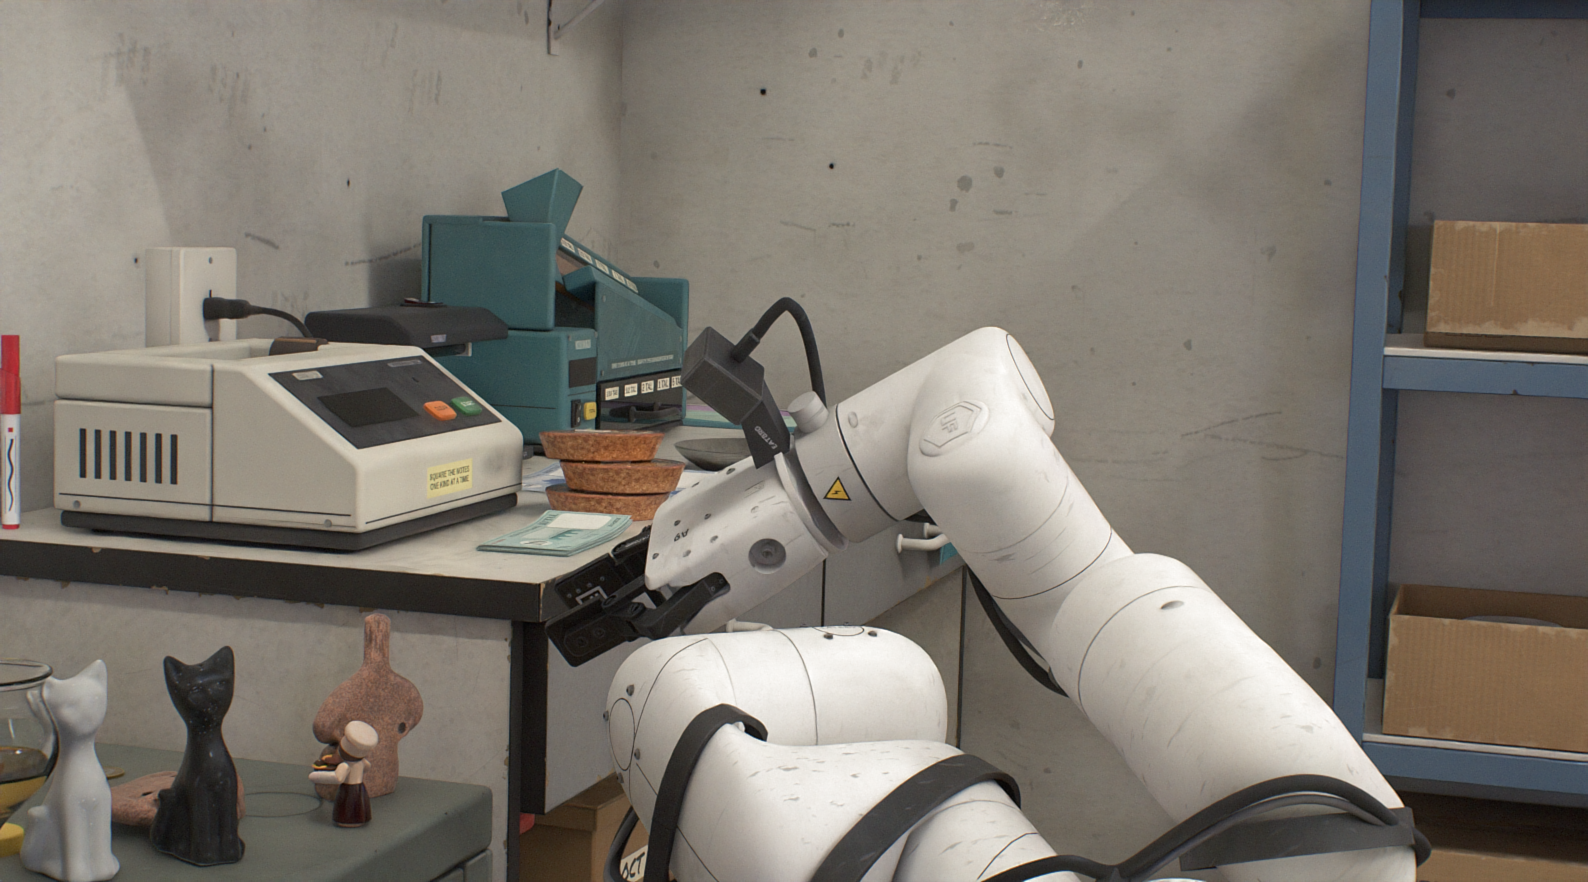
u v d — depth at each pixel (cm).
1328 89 263.4
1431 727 233.2
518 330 223.7
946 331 279.3
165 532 164.2
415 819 139.3
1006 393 125.6
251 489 161.4
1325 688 269.3
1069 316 274.6
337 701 141.5
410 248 237.5
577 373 225.0
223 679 128.8
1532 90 256.8
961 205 277.4
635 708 117.4
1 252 174.3
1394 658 235.9
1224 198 268.0
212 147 201.1
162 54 193.0
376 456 161.6
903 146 278.9
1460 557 263.5
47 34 178.1
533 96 264.1
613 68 286.1
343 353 175.7
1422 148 260.9
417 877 138.2
